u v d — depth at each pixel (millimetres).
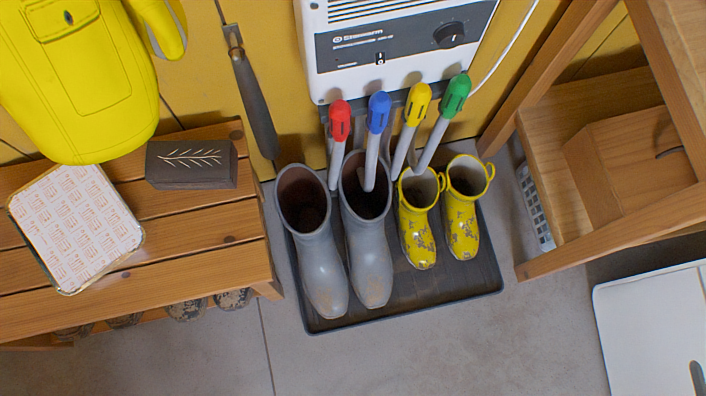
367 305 1357
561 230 1137
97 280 984
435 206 1484
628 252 1458
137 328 1400
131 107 591
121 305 972
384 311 1410
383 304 1362
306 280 1345
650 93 1220
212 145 975
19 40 449
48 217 973
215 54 860
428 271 1435
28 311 969
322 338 1395
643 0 751
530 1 921
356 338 1395
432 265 1401
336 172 1073
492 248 1428
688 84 660
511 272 1442
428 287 1426
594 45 1144
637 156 1039
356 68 766
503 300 1422
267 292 1218
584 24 897
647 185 1024
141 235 964
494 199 1494
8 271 987
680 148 1005
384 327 1403
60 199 982
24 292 978
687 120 718
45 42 463
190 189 1024
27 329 961
